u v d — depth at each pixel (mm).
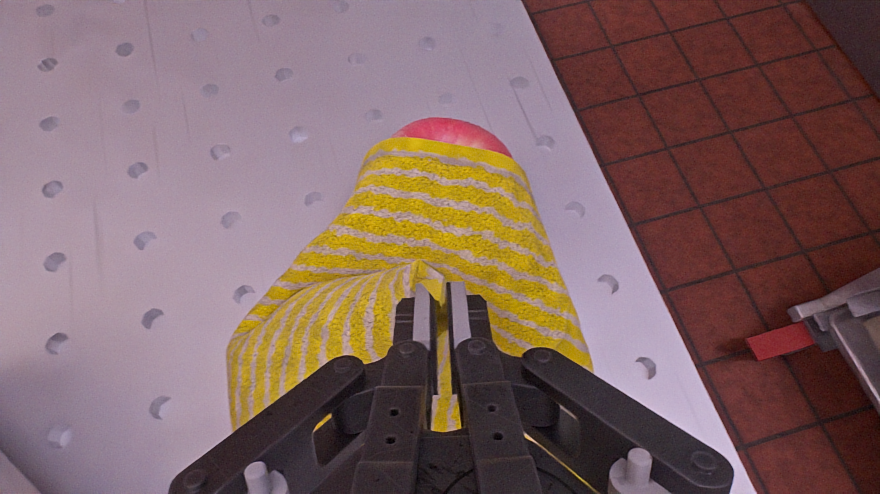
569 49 1442
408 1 427
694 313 1167
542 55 407
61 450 300
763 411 1091
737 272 1203
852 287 930
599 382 153
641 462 130
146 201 359
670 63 1425
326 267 283
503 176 279
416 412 140
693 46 1447
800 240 1233
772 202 1270
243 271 340
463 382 156
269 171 368
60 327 327
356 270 286
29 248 346
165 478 295
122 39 411
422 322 185
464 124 298
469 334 177
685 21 1480
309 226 353
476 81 398
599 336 325
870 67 1360
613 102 1378
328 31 415
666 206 1265
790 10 1494
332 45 410
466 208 272
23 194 361
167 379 315
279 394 246
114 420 306
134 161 371
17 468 297
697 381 316
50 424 306
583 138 379
